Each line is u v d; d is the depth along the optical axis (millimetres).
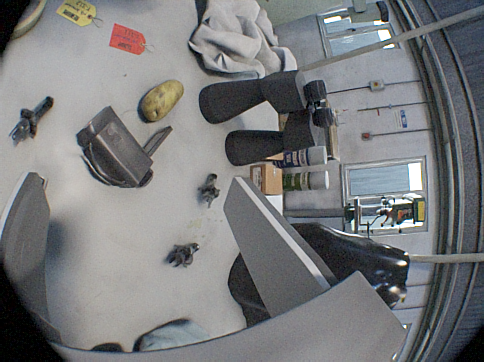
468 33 1138
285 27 3076
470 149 1340
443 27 1371
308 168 2732
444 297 1349
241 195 86
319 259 59
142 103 309
